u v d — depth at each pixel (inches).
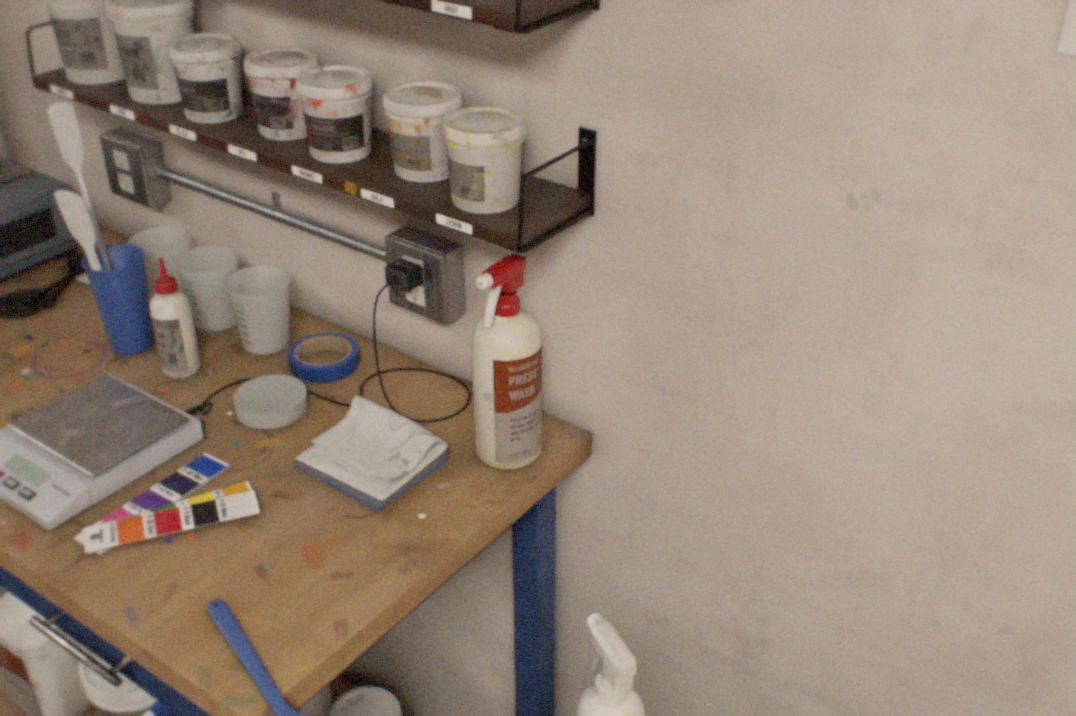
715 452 56.56
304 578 51.52
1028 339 44.35
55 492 55.11
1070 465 45.58
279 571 51.91
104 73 66.68
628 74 50.04
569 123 53.14
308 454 57.92
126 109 63.62
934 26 41.35
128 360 66.85
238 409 62.66
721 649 62.51
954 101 42.09
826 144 45.88
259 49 63.86
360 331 69.51
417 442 57.49
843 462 52.17
